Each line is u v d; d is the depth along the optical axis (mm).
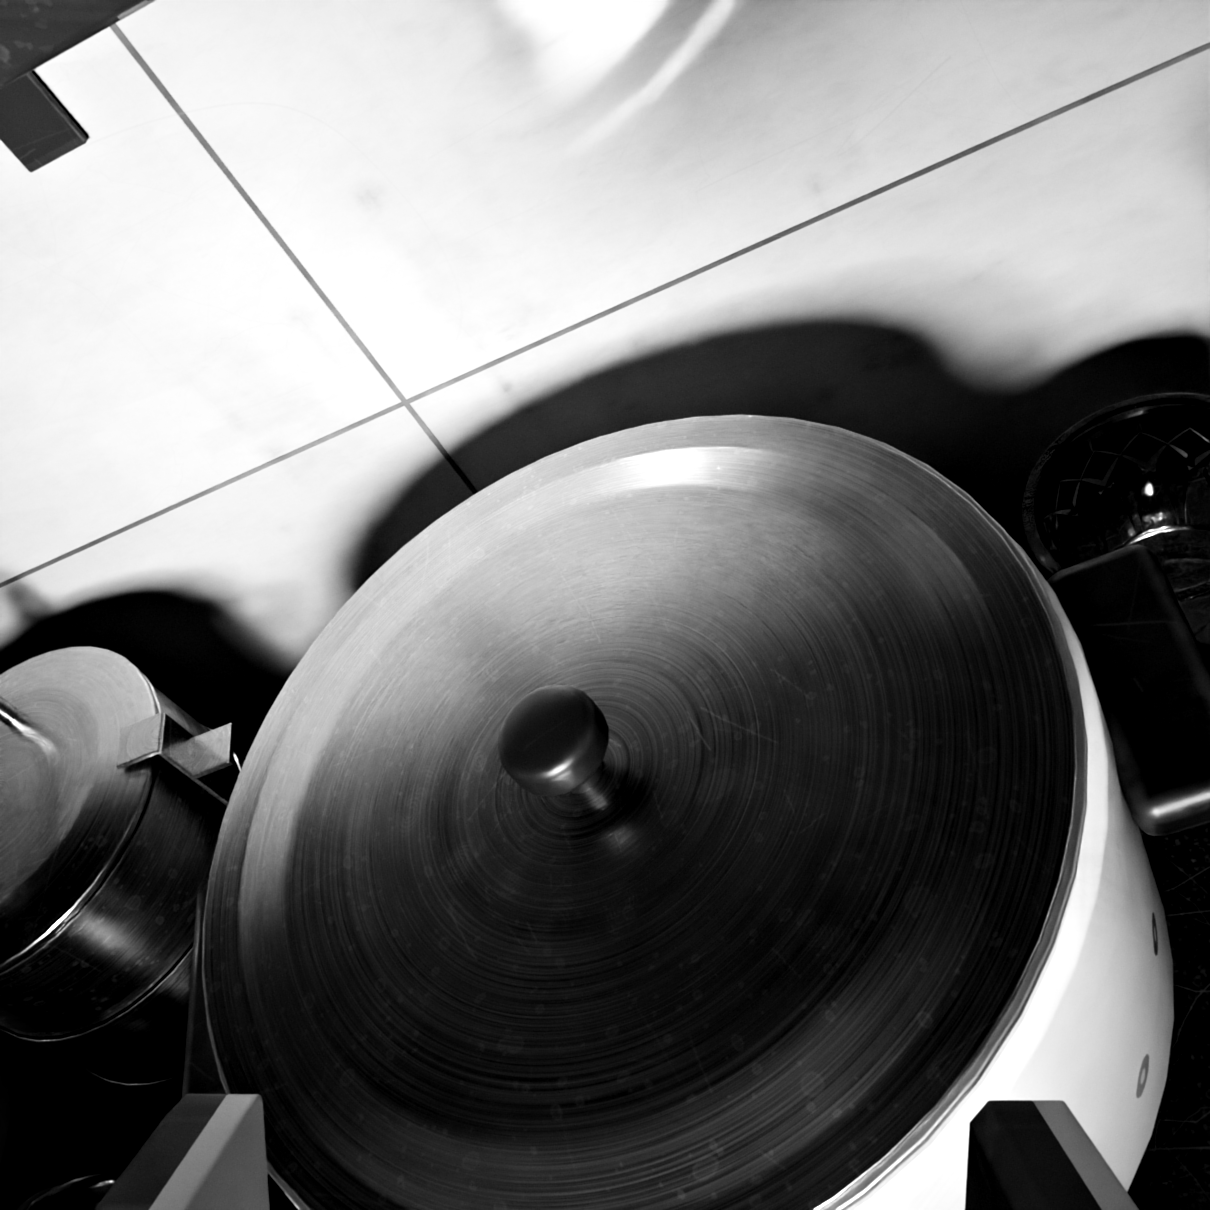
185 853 489
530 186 461
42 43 169
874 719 342
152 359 497
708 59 434
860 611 362
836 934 316
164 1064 525
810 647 362
